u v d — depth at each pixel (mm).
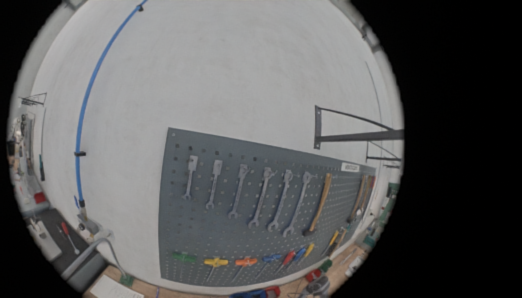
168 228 339
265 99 357
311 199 326
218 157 342
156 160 362
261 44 364
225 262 310
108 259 355
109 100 374
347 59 345
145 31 382
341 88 346
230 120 359
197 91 364
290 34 362
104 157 368
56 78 418
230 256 328
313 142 347
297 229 323
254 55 363
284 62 359
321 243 306
